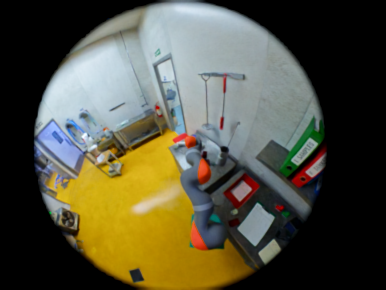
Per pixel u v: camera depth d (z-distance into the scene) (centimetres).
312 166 20.9
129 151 295.9
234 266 70.9
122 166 253.4
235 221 55.4
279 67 28.7
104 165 273.1
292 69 23.3
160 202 166.0
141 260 94.9
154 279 71.8
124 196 185.4
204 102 106.2
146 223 140.8
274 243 36.1
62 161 219.4
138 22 108.2
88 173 261.3
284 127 42.9
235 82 59.6
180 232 123.9
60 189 226.9
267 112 49.8
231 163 98.7
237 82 58.1
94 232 127.0
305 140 22.2
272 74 34.5
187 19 49.5
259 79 43.1
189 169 60.9
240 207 65.0
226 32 38.4
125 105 237.2
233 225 53.9
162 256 99.5
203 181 55.4
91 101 182.4
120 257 96.3
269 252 33.1
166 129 341.1
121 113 243.7
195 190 55.6
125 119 259.7
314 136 18.1
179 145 132.9
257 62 37.6
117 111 234.6
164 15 60.8
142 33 127.2
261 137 62.7
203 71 80.0
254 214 57.3
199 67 80.8
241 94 61.0
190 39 65.1
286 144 45.5
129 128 282.1
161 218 144.6
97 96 184.6
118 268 80.6
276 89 37.2
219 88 76.3
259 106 53.1
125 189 198.0
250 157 82.1
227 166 97.4
